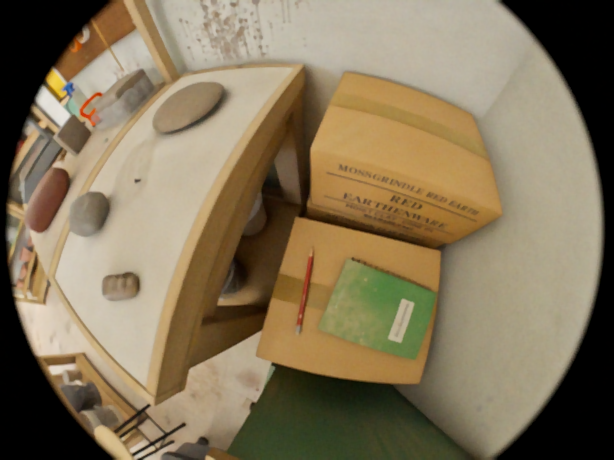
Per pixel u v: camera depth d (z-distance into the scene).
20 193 0.570
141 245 0.213
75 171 0.304
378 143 0.261
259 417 0.215
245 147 0.262
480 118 0.330
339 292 0.333
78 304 0.174
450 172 0.242
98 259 0.205
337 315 0.318
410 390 0.363
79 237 0.223
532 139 0.172
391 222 0.373
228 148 0.266
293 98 0.381
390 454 0.145
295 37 0.316
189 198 0.236
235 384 0.745
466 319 0.294
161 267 0.201
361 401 0.337
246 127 0.283
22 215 0.558
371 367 0.290
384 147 0.258
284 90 0.322
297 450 0.153
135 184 0.255
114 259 0.205
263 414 0.227
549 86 0.102
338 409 0.291
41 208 0.198
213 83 0.302
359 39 0.288
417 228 0.358
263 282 0.789
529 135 0.178
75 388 0.390
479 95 0.279
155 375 0.146
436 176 0.239
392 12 0.205
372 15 0.226
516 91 0.186
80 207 0.182
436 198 0.255
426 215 0.305
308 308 0.339
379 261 0.366
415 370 0.278
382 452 0.152
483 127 0.324
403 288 0.329
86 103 0.321
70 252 0.211
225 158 0.259
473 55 0.206
